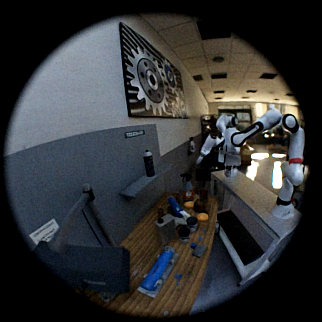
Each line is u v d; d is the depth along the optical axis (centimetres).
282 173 53.5
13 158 22.4
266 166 331.8
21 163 25.5
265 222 55.2
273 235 44.9
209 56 184.0
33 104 27.4
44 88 29.7
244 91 425.9
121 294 34.4
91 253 24.7
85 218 51.1
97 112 58.3
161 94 119.1
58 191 40.0
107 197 65.2
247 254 79.8
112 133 68.0
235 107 704.1
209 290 74.3
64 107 40.9
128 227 79.9
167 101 132.9
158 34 117.5
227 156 83.1
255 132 57.1
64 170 43.1
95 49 46.2
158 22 89.1
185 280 40.5
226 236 123.2
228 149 80.0
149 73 96.6
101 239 58.1
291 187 46.6
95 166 58.4
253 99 559.9
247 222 153.0
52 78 31.4
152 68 101.0
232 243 107.9
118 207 72.5
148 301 31.2
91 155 56.1
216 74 283.0
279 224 47.2
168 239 67.8
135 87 80.7
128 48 67.1
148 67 94.5
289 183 48.9
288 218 46.7
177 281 40.8
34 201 29.5
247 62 171.8
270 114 48.6
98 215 51.2
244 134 62.4
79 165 50.1
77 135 48.2
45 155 34.9
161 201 116.5
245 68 205.4
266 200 74.5
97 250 26.0
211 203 98.8
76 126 48.2
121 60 67.3
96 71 52.0
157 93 111.2
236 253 94.0
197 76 314.1
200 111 401.9
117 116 72.0
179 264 50.9
